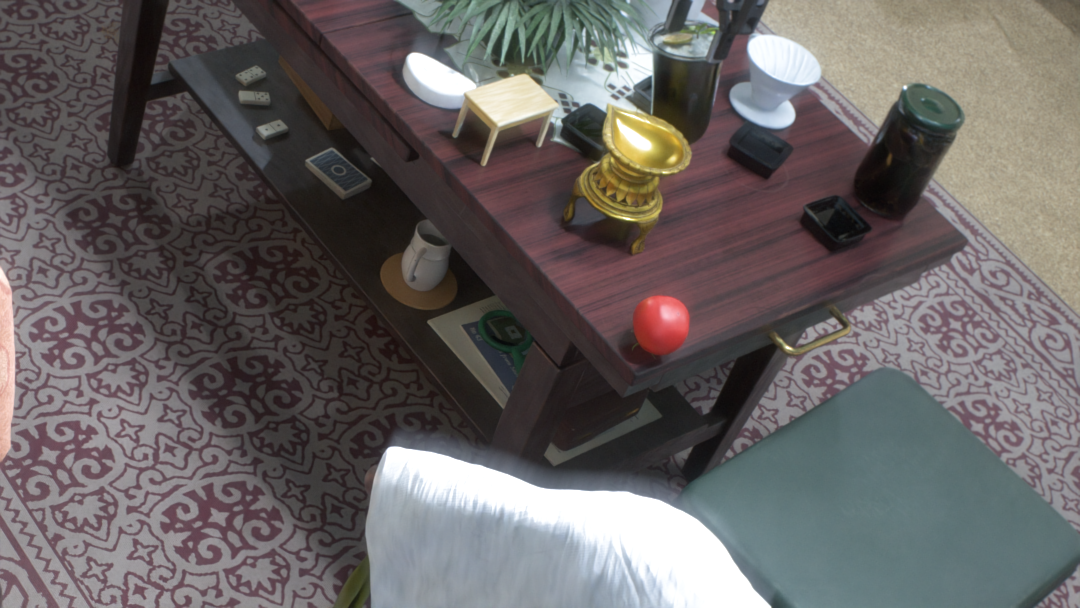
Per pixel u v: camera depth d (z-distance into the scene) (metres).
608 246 1.914
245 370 2.498
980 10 3.720
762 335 1.928
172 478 2.339
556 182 1.968
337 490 2.391
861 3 3.608
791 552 1.924
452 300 2.434
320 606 2.256
